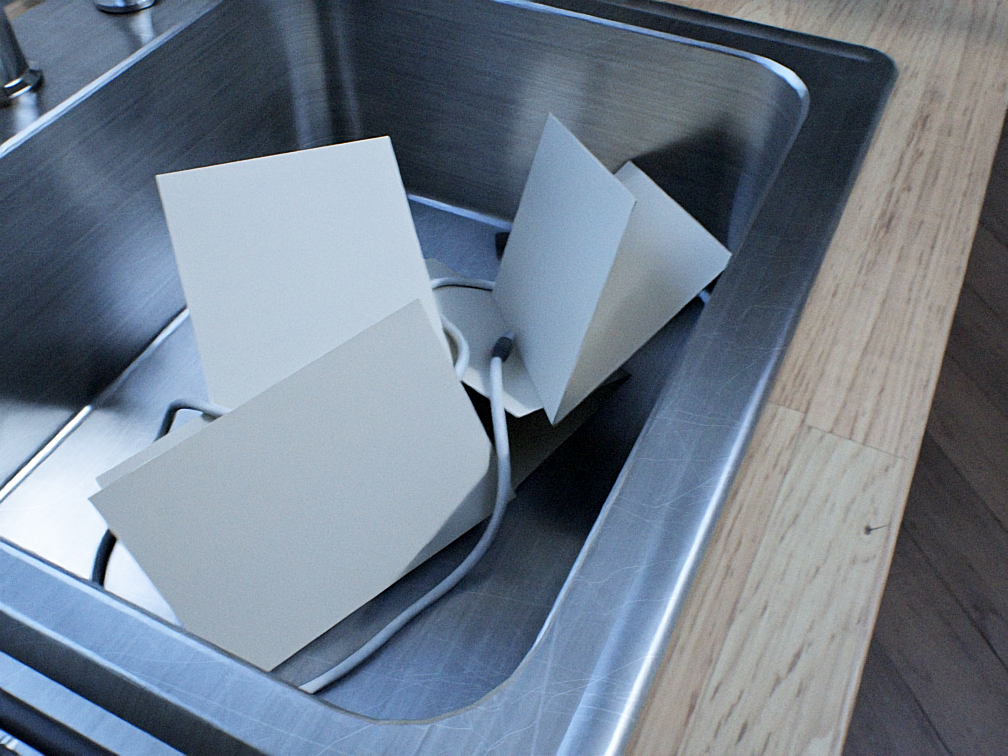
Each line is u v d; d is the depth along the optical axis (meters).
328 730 0.292
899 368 0.393
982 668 1.260
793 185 0.472
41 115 0.518
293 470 0.461
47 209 0.534
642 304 0.523
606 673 0.302
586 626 0.314
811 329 0.409
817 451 0.365
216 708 0.297
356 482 0.479
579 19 0.591
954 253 0.441
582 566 0.330
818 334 0.407
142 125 0.579
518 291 0.609
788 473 0.358
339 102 0.714
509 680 0.304
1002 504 1.433
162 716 0.297
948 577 1.351
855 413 0.377
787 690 0.302
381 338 0.466
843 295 0.423
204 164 0.638
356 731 0.292
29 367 0.554
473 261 0.695
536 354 0.557
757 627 0.316
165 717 0.297
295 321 0.517
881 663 1.265
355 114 0.720
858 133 0.499
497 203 0.715
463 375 0.536
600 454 0.577
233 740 0.290
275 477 0.458
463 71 0.653
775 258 0.436
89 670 0.307
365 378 0.467
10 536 0.541
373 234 0.536
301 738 0.290
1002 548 1.382
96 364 0.601
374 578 0.497
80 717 0.301
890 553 0.335
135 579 0.522
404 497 0.494
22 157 0.510
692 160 0.617
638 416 0.596
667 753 0.289
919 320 0.412
